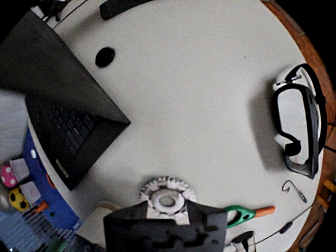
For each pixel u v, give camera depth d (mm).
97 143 169
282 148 125
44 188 819
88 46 149
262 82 113
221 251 65
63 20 136
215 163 156
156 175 179
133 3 104
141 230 65
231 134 143
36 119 200
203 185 168
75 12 126
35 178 845
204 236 58
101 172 201
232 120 138
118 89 159
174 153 165
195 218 104
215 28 106
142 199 186
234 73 121
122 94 160
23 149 807
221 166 155
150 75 146
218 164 156
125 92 158
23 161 820
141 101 157
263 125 128
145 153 174
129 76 151
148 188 179
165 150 167
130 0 102
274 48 85
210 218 78
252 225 168
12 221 561
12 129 513
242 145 142
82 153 181
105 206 216
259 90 117
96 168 202
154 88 149
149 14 117
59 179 249
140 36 132
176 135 159
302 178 117
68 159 195
